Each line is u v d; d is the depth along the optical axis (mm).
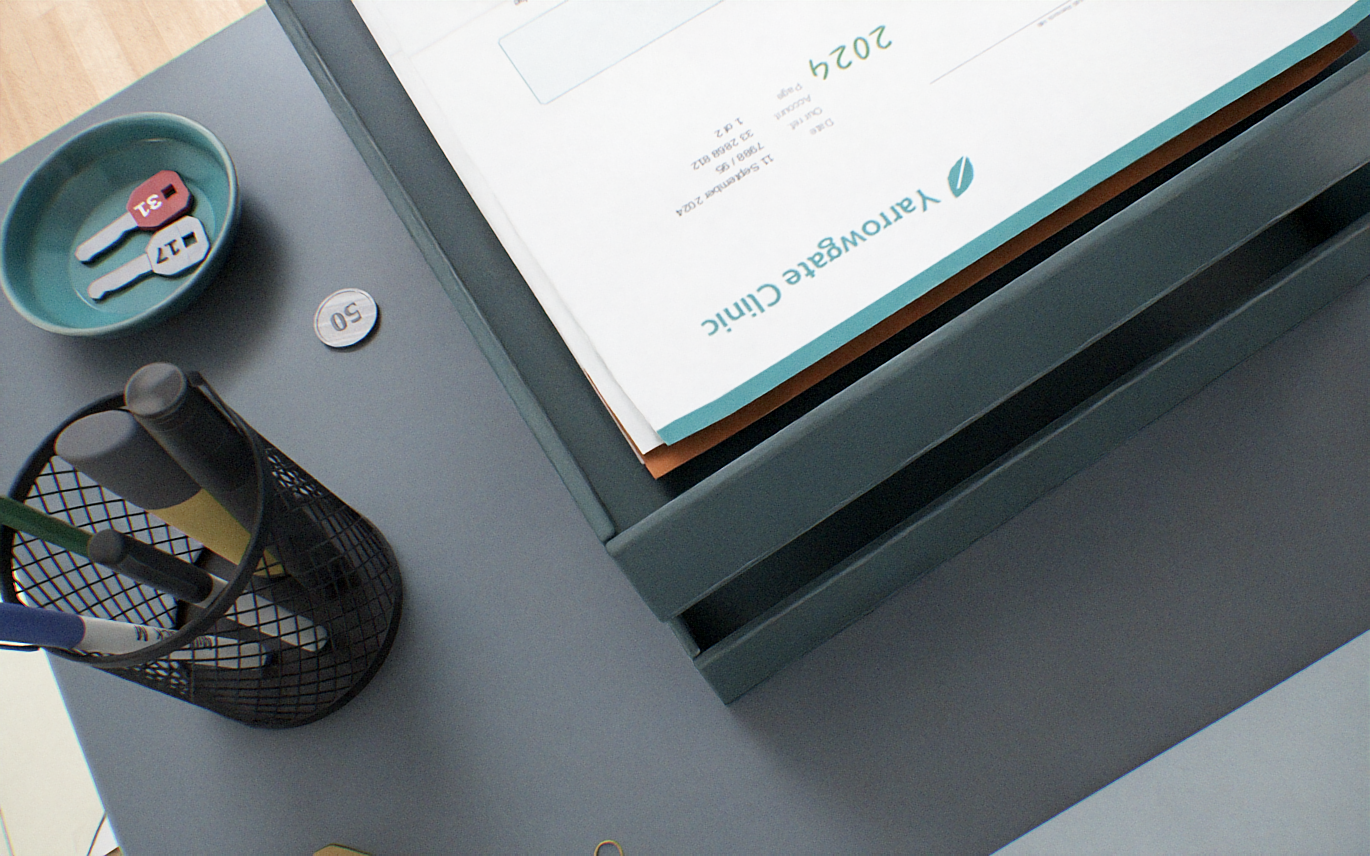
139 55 1973
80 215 511
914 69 327
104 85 1960
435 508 442
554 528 432
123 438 336
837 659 399
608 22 353
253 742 419
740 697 397
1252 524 395
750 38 342
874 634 401
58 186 508
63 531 361
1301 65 316
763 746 392
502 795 399
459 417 454
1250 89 305
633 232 321
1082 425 367
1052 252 321
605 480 317
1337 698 370
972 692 389
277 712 402
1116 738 377
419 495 445
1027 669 389
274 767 415
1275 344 417
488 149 342
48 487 471
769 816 384
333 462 455
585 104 343
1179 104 307
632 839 388
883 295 300
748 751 393
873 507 413
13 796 602
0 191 532
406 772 407
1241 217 300
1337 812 358
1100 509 405
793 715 395
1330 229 420
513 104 347
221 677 426
